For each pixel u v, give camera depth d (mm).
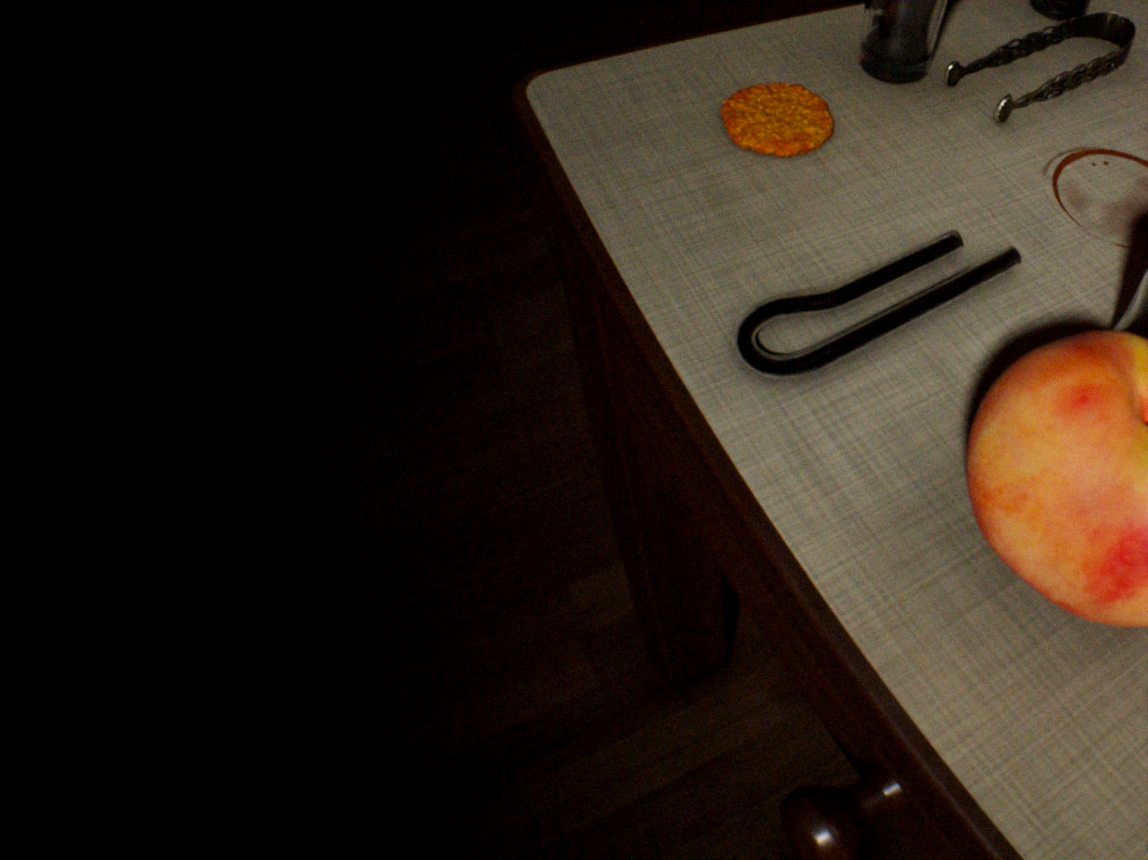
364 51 1486
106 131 1155
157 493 785
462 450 976
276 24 1483
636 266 331
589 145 375
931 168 416
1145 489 220
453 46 1558
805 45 471
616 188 360
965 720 231
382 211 1217
